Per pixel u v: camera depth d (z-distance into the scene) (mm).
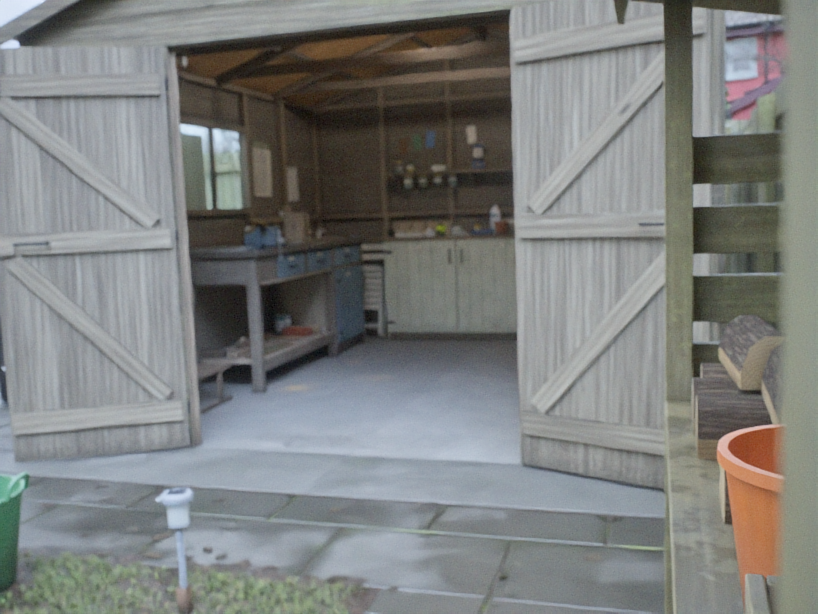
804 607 90
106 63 3753
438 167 7007
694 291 1583
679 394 1566
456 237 6815
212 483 3499
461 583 2487
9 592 2537
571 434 3362
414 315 7013
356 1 3545
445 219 7218
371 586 2495
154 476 3623
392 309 7063
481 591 2430
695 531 943
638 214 3081
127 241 3835
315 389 5285
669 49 1497
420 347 6727
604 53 3112
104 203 3813
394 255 7000
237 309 6118
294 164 7091
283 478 3530
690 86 1495
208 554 2772
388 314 7079
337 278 6417
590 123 3181
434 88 7107
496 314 6810
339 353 6581
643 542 2730
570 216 3255
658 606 2296
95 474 3682
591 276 3250
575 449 3381
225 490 3430
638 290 3117
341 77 6875
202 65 5420
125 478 3609
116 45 3902
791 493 99
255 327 5187
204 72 5564
